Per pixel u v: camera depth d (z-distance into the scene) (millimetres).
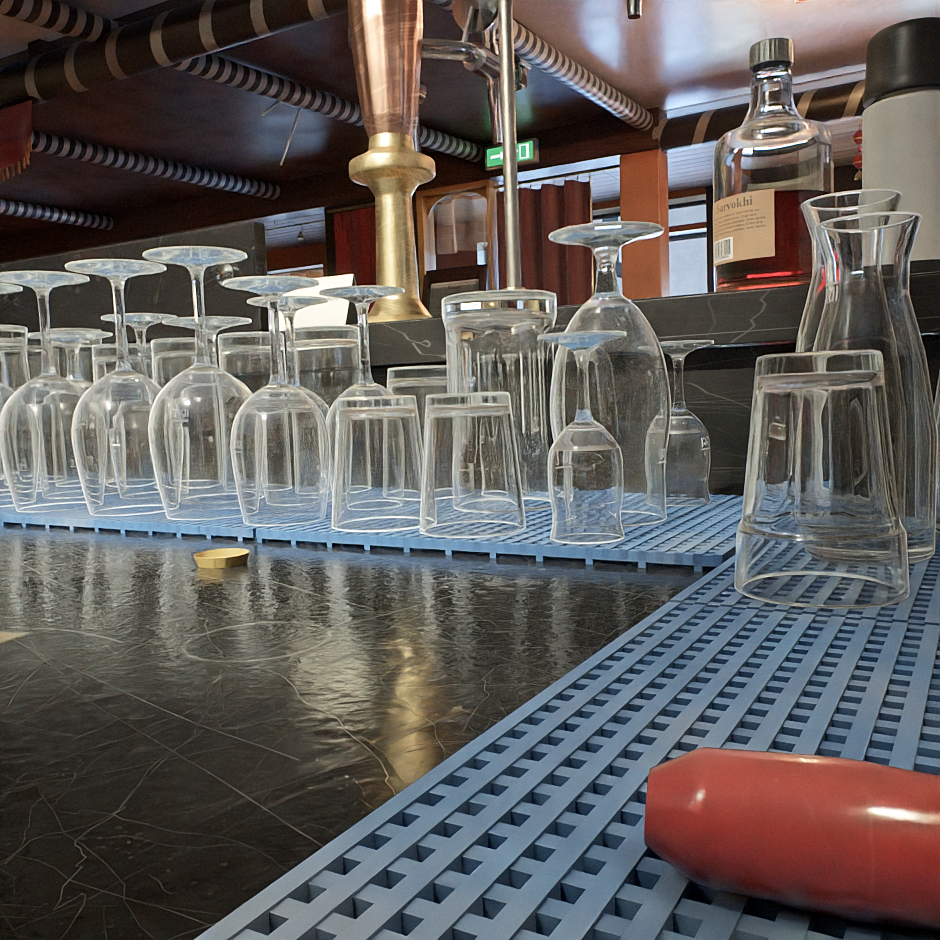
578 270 4539
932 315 596
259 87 3521
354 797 206
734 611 327
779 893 134
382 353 819
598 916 141
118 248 989
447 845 164
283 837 188
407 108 895
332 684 287
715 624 310
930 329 597
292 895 151
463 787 188
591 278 4567
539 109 4191
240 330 910
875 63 672
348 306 861
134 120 4140
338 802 203
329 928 141
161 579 471
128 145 4533
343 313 860
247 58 3442
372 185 906
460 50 923
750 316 654
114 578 479
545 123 4413
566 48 3459
